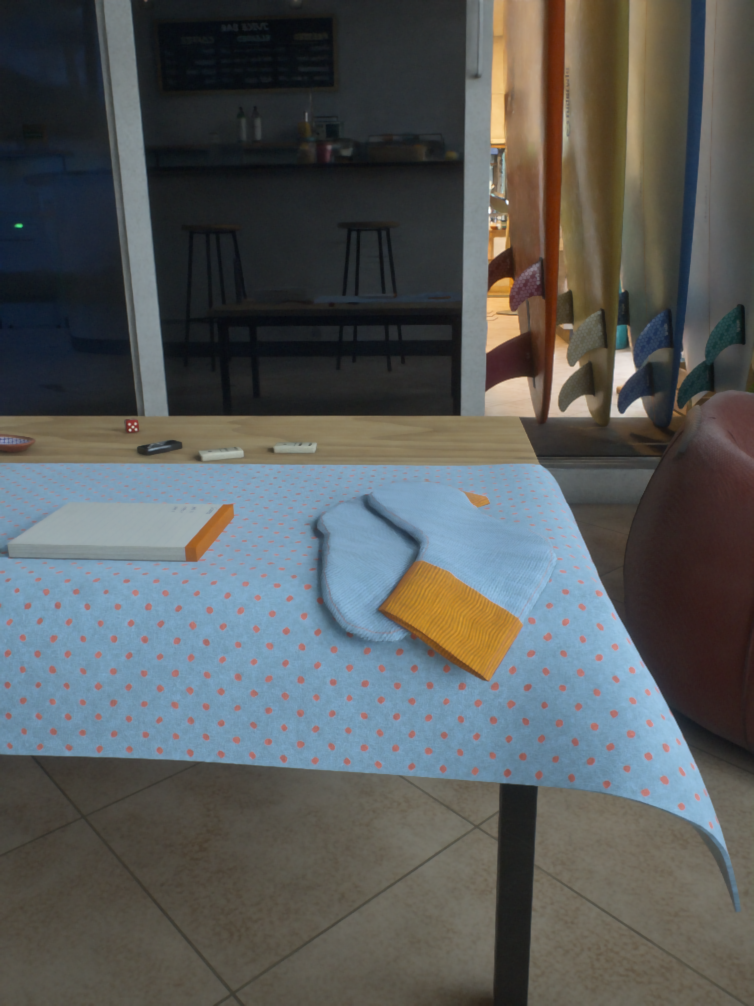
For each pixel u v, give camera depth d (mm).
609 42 1953
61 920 839
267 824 972
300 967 780
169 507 713
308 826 968
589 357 2491
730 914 834
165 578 589
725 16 2043
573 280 2484
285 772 1067
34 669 571
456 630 541
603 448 2274
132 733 568
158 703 565
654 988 753
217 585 580
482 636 542
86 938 817
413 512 678
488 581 561
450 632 540
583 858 912
